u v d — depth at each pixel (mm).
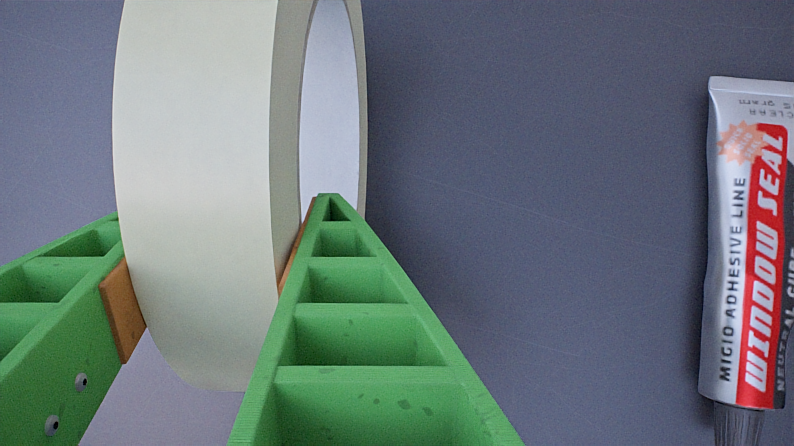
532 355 201
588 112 201
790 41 196
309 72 176
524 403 201
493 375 202
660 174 199
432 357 78
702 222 197
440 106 204
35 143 215
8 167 215
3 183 215
